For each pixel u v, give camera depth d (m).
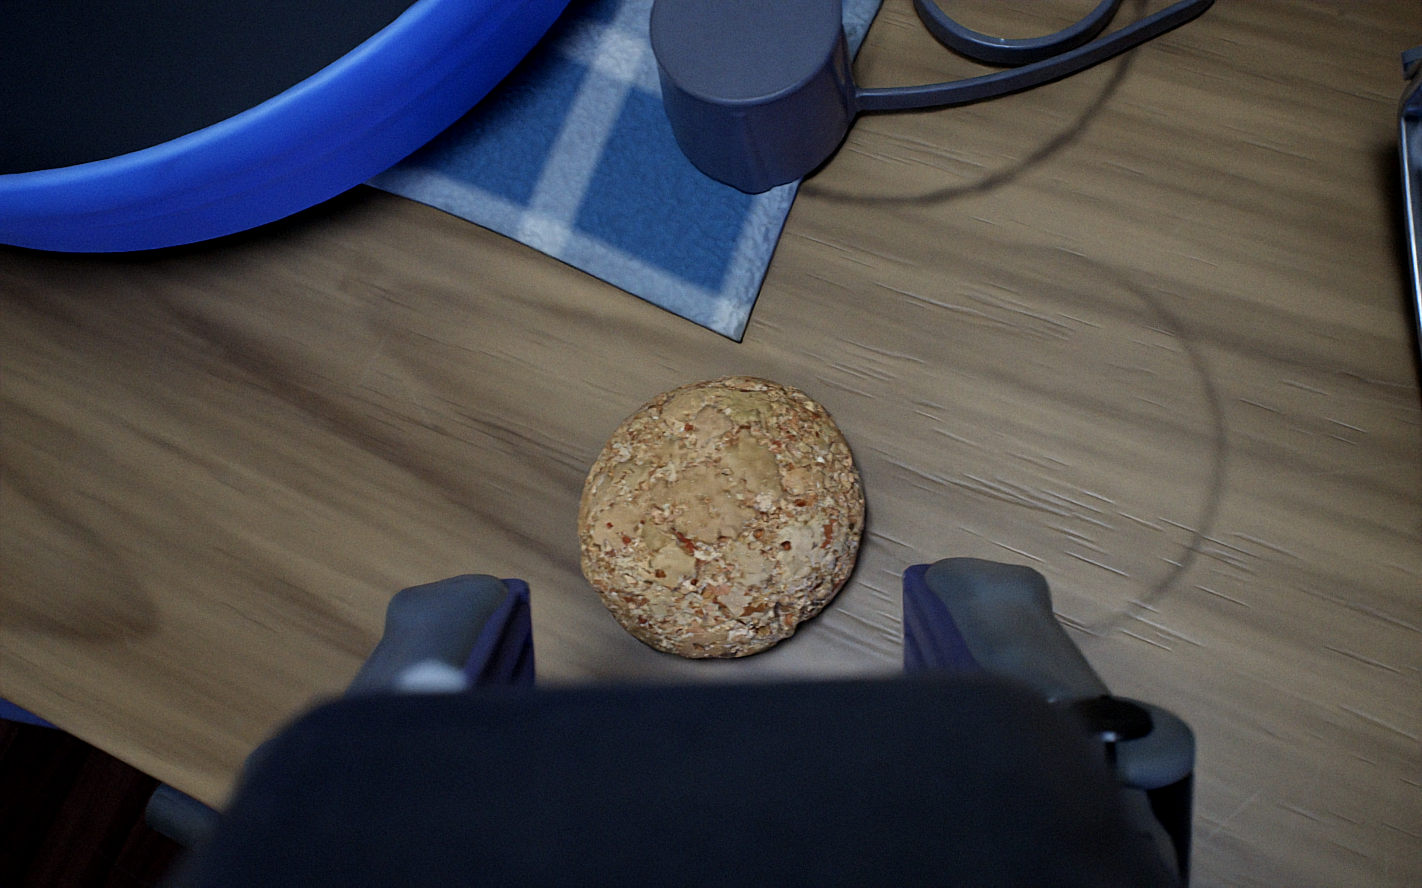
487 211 0.218
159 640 0.208
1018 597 0.129
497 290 0.216
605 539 0.186
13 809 1.123
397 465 0.210
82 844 1.104
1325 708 0.178
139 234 0.216
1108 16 0.209
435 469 0.209
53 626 0.212
